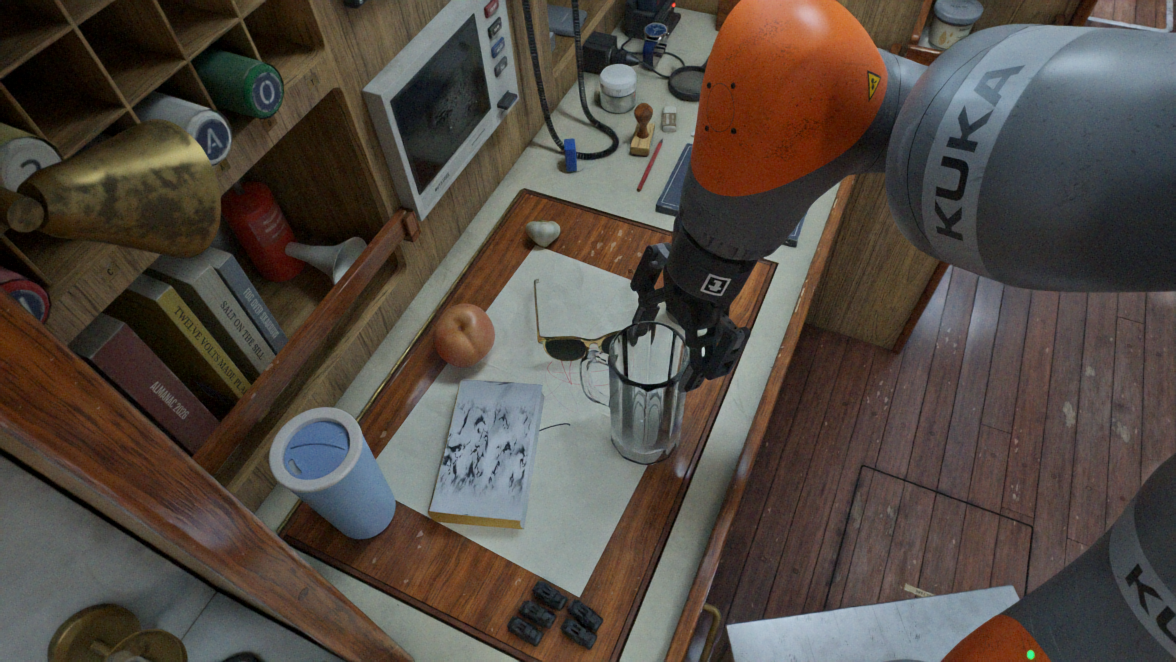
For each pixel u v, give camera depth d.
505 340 0.964
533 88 1.141
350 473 0.686
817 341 1.925
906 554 1.588
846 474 1.703
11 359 0.255
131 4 0.561
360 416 0.903
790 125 0.495
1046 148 0.333
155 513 0.342
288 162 0.896
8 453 0.534
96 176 0.344
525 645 0.740
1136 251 0.335
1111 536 0.415
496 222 1.093
